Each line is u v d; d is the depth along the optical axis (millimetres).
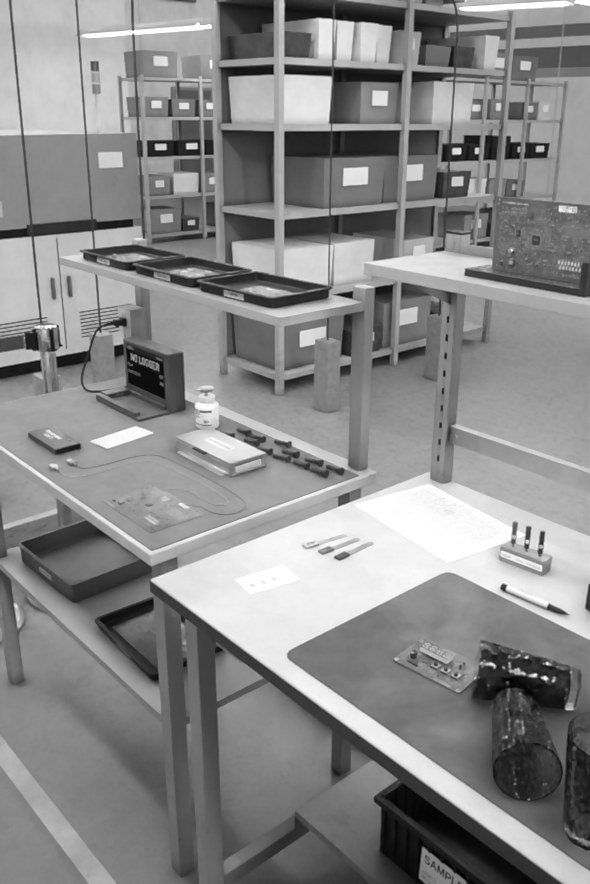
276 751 2391
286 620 1408
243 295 1840
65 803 2201
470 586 1508
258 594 1483
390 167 5591
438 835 1831
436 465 1930
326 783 2277
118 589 2346
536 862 952
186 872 1995
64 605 2267
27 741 2418
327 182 5232
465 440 1857
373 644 1342
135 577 2399
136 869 2009
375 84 5295
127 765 2334
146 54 10651
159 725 2489
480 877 1557
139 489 1885
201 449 2020
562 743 1131
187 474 1969
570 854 959
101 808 2187
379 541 1669
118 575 2355
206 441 2068
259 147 5499
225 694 1926
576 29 13794
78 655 2807
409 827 1678
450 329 1806
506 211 1436
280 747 2407
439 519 1758
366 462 2008
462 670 1276
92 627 2172
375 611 1431
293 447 2131
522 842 977
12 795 2224
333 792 1954
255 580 1526
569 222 1352
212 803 1710
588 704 1206
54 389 2880
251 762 2350
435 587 1504
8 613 2573
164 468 2001
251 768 2328
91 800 2212
